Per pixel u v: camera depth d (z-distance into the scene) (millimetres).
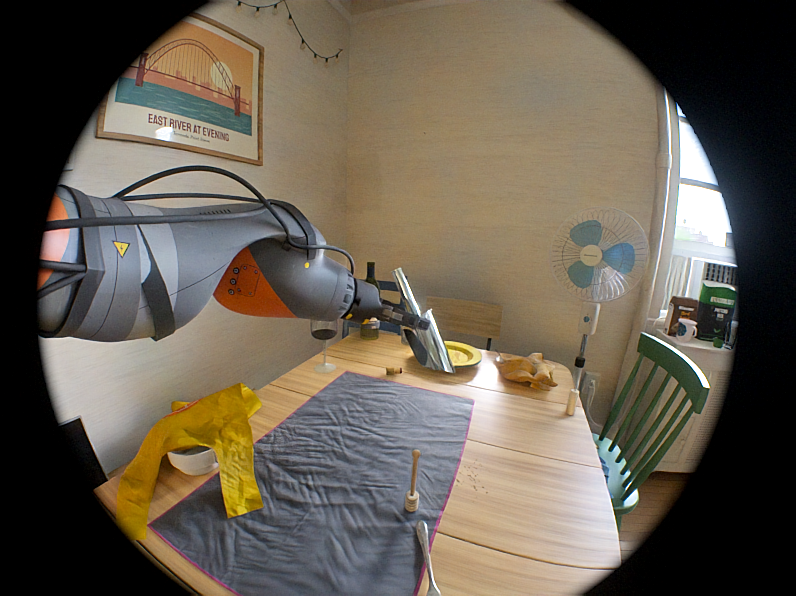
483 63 1453
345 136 1810
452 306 1547
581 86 1308
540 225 1530
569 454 568
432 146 1651
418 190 1734
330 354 1021
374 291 519
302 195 1523
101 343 766
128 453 849
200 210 309
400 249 1852
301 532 402
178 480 469
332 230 1816
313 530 407
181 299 270
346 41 1657
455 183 1648
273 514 427
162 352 950
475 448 593
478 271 1702
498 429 653
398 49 1595
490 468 539
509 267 1634
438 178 1677
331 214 1785
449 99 1560
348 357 1002
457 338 1832
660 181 1199
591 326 1239
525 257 1592
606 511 427
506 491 485
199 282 282
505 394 799
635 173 1306
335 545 386
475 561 366
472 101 1520
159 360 942
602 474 508
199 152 960
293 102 1357
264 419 661
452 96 1551
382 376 880
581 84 1305
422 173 1705
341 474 517
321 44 1459
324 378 858
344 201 1900
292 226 381
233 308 409
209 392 1143
